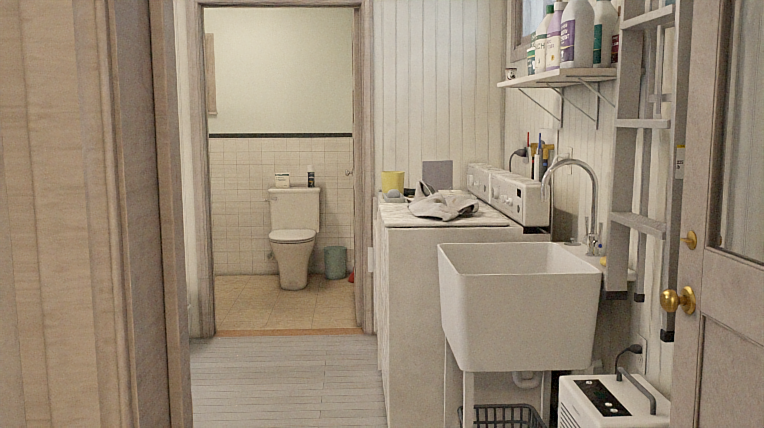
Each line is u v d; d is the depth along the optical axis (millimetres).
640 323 2259
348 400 3365
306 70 5836
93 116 437
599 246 2464
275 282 5781
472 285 2248
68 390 453
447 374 2824
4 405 468
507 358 2305
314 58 5825
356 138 4360
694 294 1554
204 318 4309
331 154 5946
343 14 5785
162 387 533
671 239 1719
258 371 3755
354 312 4882
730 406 1429
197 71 4100
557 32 2386
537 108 3484
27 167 432
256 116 5871
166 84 516
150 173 508
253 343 4221
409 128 4215
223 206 5967
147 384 495
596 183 2496
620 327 2429
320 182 5976
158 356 523
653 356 2163
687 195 1582
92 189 442
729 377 1431
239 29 5762
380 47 4138
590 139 2714
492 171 3564
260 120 5877
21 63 423
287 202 5782
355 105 4330
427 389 2939
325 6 4161
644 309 2226
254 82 5830
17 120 428
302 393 3453
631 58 2024
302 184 5971
